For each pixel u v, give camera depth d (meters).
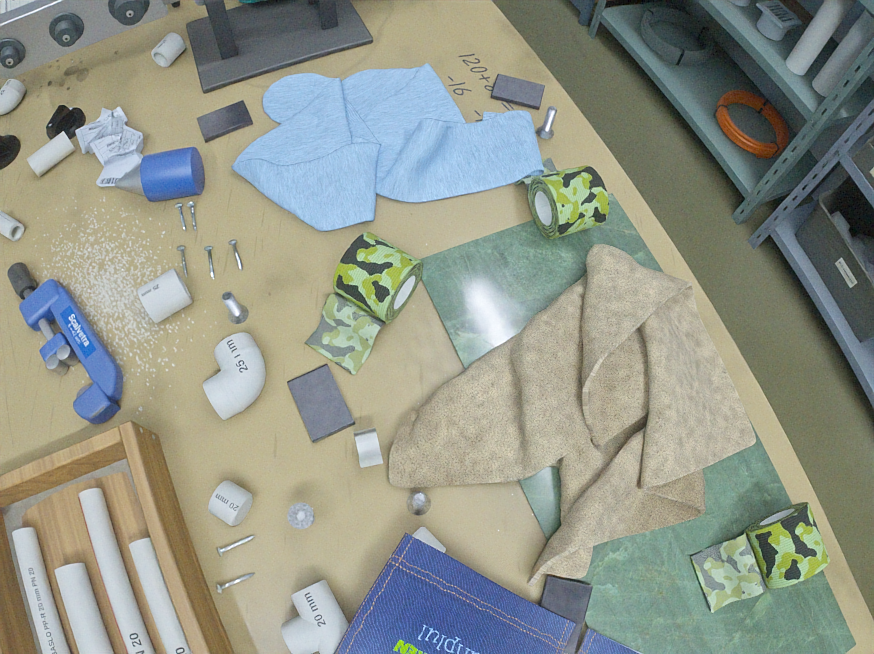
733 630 0.373
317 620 0.346
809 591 0.385
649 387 0.404
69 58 0.584
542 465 0.394
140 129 0.537
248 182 0.513
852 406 1.362
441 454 0.411
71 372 0.430
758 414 0.449
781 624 0.374
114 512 0.381
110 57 0.583
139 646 0.328
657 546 0.399
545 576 0.391
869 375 1.271
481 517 0.407
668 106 1.755
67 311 0.430
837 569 0.395
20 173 0.511
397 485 0.403
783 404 1.355
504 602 0.363
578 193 0.457
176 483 0.402
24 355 0.433
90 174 0.512
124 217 0.493
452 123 0.528
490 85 0.579
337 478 0.412
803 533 0.352
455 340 0.458
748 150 1.523
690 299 0.472
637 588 0.386
